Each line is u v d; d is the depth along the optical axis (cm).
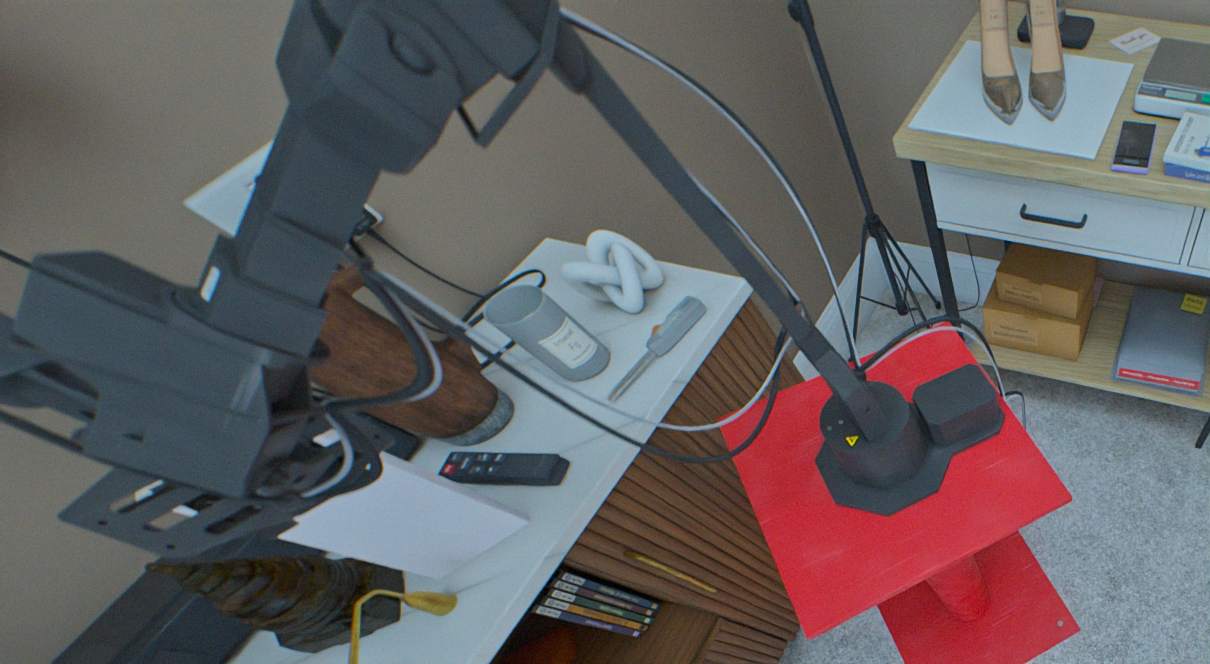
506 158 70.1
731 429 62.9
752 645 95.2
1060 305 120.2
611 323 68.2
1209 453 145.5
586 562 59.8
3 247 41.4
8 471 43.8
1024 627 124.4
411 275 64.2
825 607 53.6
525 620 85.7
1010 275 117.5
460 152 65.6
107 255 21.0
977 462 60.6
